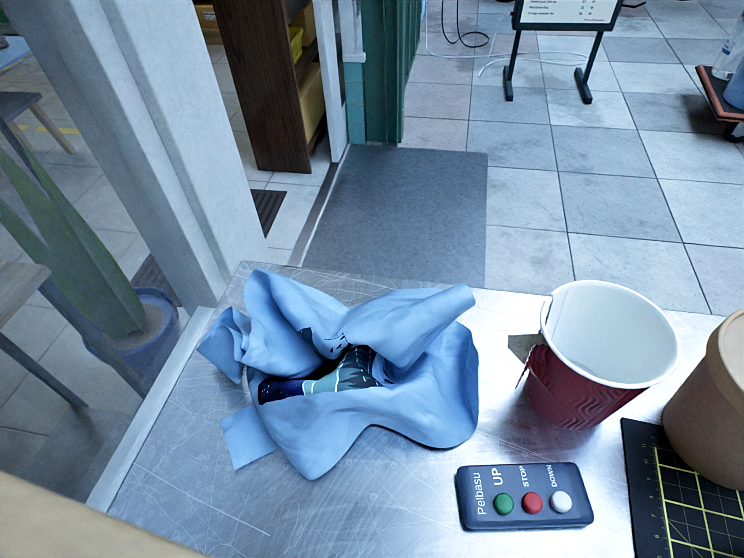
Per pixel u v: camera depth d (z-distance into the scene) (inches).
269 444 13.53
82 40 20.43
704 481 12.30
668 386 14.39
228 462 13.32
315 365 14.23
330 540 11.82
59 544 3.25
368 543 11.73
